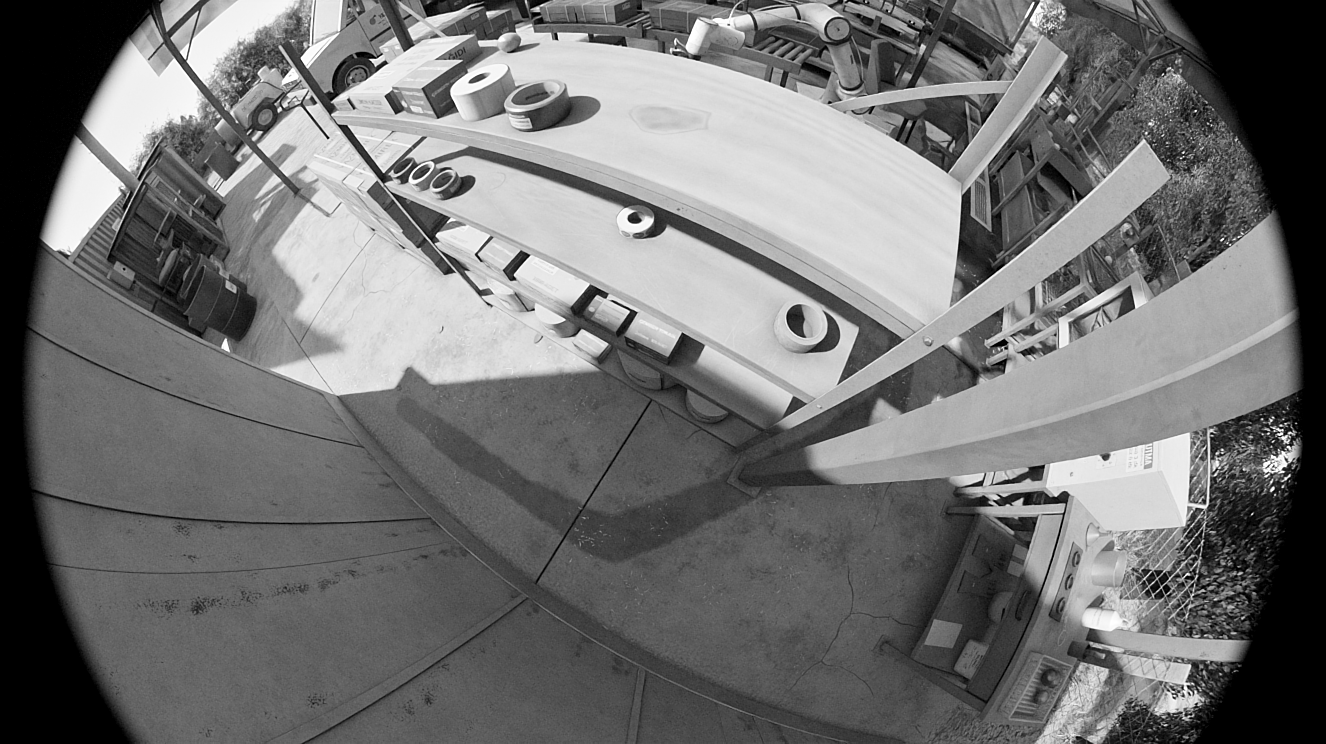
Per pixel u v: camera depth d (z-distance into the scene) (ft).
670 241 2.613
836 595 4.848
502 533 5.191
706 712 3.613
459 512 5.269
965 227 6.824
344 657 1.484
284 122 11.310
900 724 3.980
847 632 4.656
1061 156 4.018
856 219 1.269
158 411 1.113
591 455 5.516
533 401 5.750
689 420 5.254
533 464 5.483
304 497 2.662
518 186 2.829
